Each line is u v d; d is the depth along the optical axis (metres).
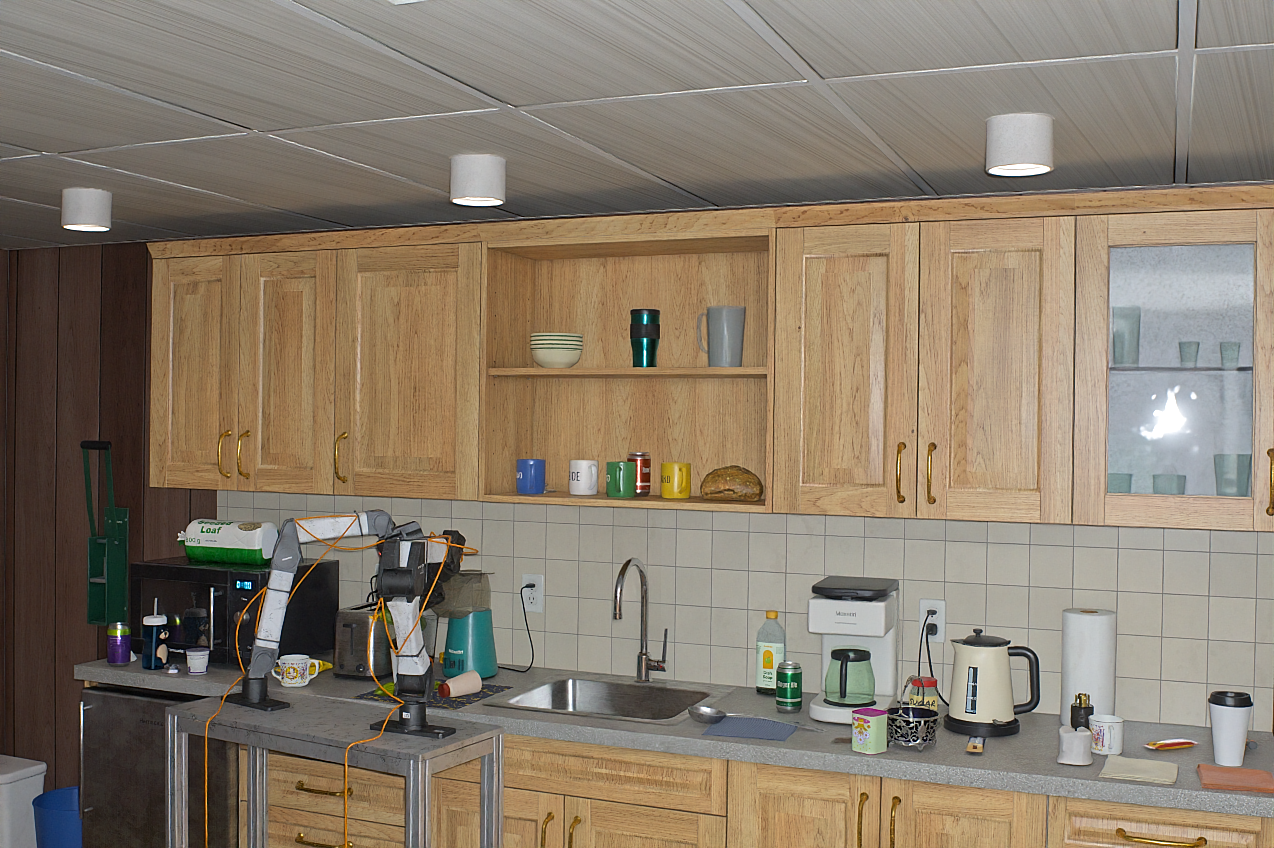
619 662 3.730
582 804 3.139
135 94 2.392
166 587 3.810
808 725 3.131
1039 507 2.983
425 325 3.617
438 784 3.295
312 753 2.935
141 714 3.623
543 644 3.823
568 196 3.480
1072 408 2.955
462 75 2.258
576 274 3.758
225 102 2.462
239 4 1.872
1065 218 2.962
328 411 3.740
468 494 3.561
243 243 3.840
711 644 3.623
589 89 2.346
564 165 3.056
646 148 2.852
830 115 2.520
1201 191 2.828
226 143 2.842
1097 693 3.095
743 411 3.562
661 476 3.489
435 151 2.909
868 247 3.138
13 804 4.318
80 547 4.534
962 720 3.058
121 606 4.431
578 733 3.100
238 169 3.141
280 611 3.237
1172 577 3.162
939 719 2.900
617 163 3.025
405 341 3.642
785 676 3.254
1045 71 2.174
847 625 3.134
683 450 3.629
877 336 3.134
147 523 4.415
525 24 1.960
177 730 3.157
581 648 3.776
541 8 1.882
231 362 3.876
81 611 4.532
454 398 3.588
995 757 2.837
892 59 2.121
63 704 4.565
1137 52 2.050
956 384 3.063
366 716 3.126
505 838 3.221
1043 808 2.726
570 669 3.789
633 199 3.515
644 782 3.084
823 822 2.911
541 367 3.800
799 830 2.932
